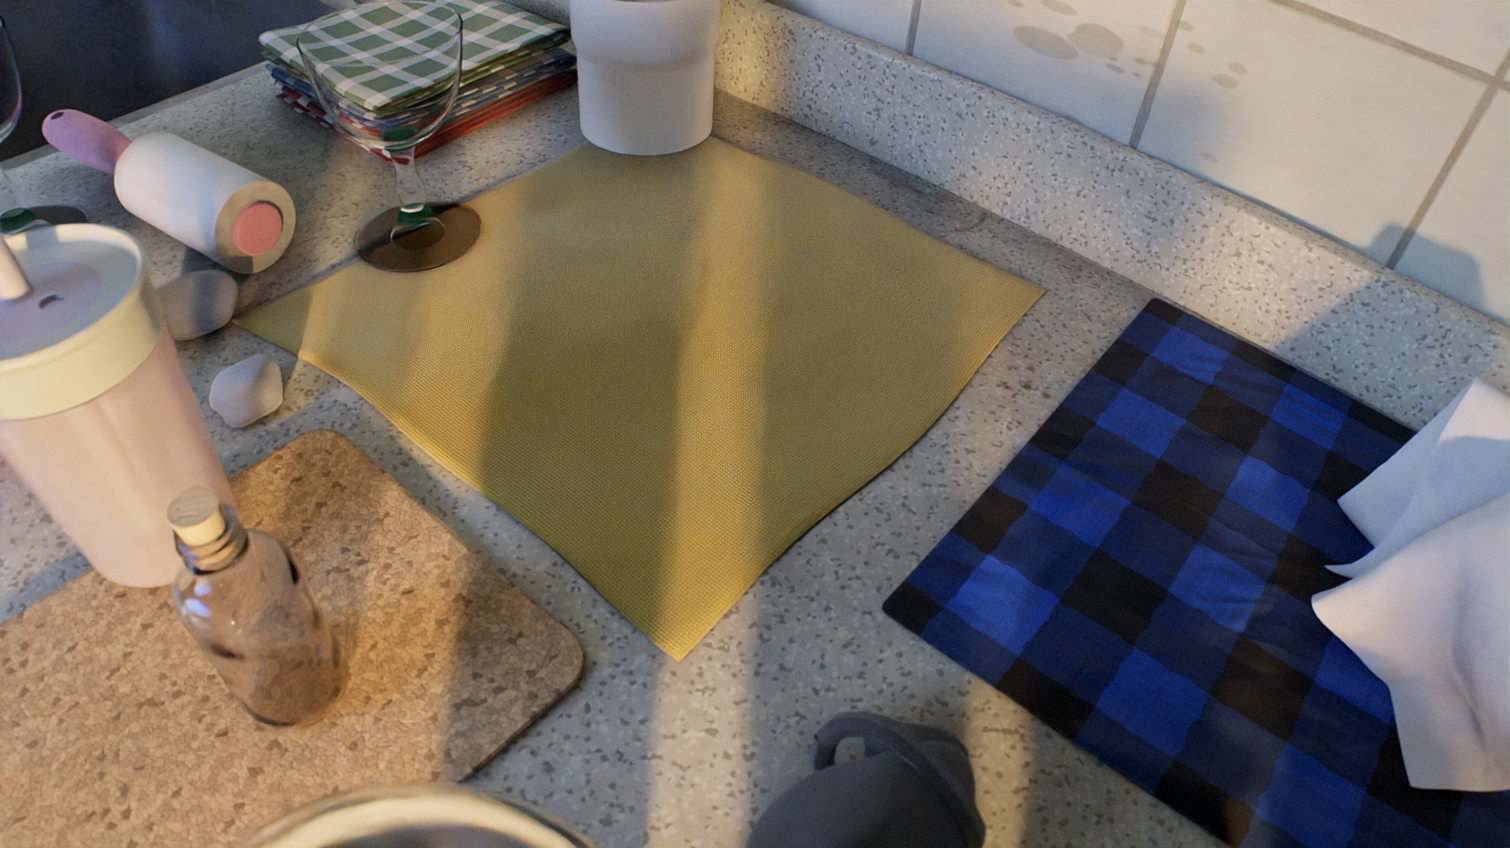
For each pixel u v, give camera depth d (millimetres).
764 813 288
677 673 344
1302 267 467
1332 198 460
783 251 530
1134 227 520
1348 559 402
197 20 1000
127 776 290
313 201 538
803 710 338
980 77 557
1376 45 407
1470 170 408
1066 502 415
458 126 595
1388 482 378
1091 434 446
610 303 487
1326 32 419
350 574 356
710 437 427
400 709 319
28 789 283
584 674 341
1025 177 548
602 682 339
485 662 336
